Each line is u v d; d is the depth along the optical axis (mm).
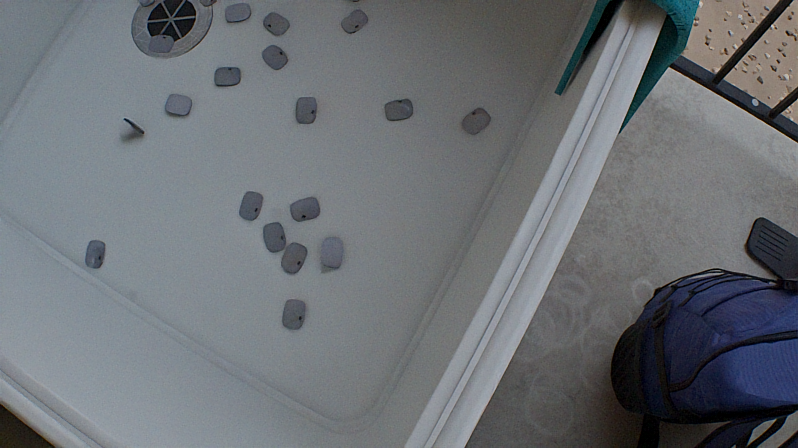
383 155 632
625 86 287
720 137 1189
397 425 339
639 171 1174
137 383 363
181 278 606
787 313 704
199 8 672
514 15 665
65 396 266
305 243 613
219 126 641
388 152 632
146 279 606
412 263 607
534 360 1100
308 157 632
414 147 633
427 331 557
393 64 654
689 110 1202
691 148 1184
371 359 588
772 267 1116
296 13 669
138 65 659
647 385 933
